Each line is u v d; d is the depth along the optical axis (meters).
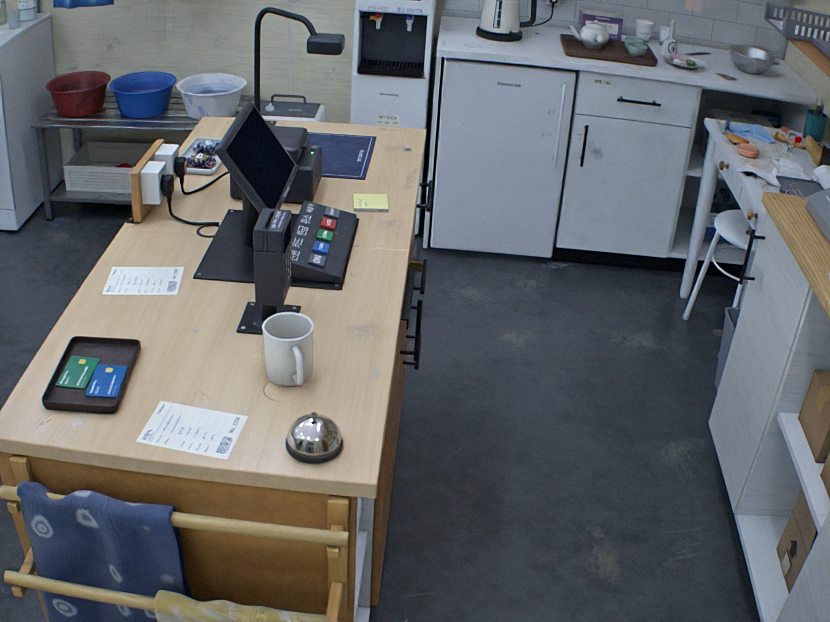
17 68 3.530
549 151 3.496
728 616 2.240
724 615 2.244
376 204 2.062
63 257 3.608
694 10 3.628
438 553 2.412
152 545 1.334
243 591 1.479
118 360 1.520
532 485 2.658
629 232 3.653
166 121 3.672
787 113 3.609
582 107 3.391
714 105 3.838
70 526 1.333
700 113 3.717
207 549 1.430
